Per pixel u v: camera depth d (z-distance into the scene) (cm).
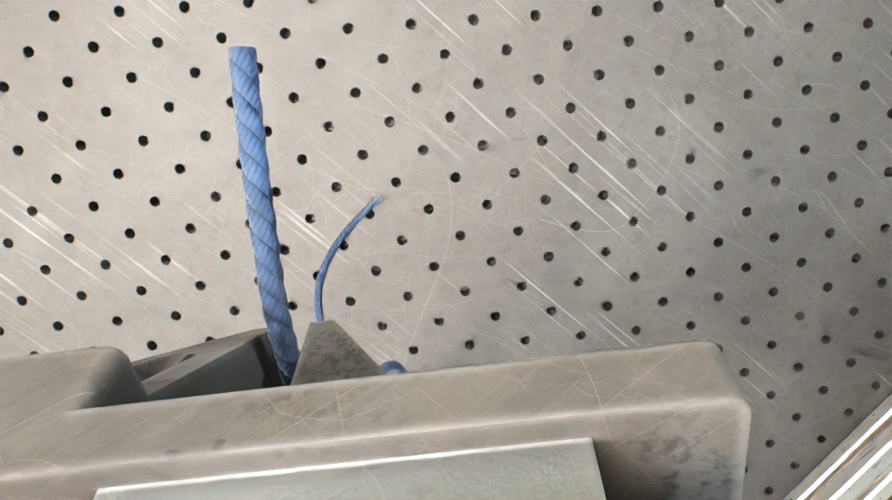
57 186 40.2
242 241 41.4
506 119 40.6
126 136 39.7
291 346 10.4
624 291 43.4
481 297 43.0
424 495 5.0
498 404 5.4
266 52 39.1
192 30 38.6
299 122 40.0
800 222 43.0
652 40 40.0
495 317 44.0
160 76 39.1
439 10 39.1
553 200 41.9
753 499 47.3
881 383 45.8
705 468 5.5
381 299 42.7
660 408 5.1
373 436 5.3
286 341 10.3
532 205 41.9
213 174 40.5
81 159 39.9
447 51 40.7
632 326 44.0
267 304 9.9
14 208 40.3
